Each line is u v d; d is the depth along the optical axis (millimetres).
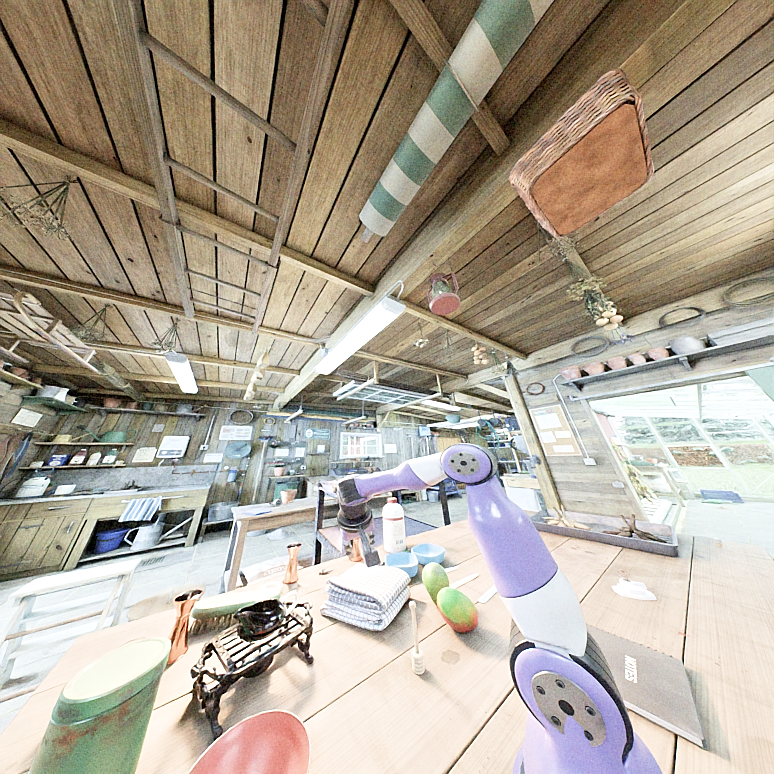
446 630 439
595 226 1182
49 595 1670
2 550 1930
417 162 697
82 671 253
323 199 965
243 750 240
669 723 273
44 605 1551
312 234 1115
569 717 159
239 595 510
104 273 1248
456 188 961
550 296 1739
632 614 467
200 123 723
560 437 2402
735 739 262
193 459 3219
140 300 1432
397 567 626
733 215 1178
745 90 740
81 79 628
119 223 1001
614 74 461
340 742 270
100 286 1334
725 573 607
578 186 582
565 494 2270
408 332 2123
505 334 2304
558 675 168
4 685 986
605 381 2213
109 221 990
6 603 1587
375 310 1323
